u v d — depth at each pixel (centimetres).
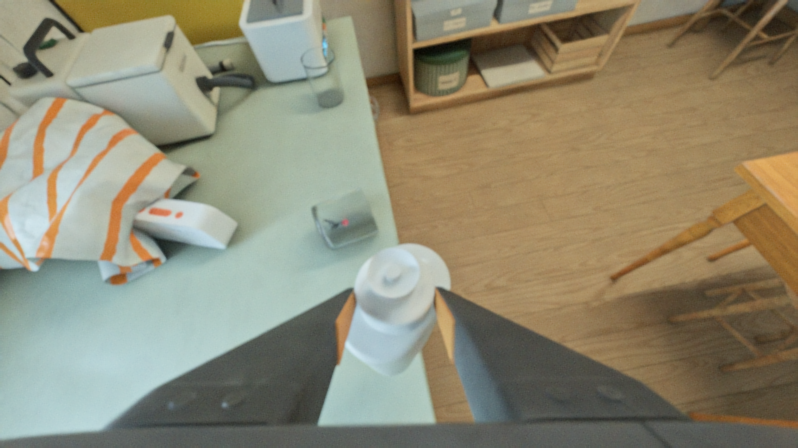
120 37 54.2
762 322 117.6
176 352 42.7
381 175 54.8
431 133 181.9
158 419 5.8
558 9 149.0
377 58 192.8
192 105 57.2
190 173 56.8
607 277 131.0
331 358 10.2
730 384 109.0
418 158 173.3
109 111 54.5
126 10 75.8
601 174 156.8
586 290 129.2
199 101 59.9
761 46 191.7
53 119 48.1
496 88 181.5
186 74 57.4
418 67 172.5
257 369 7.5
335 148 59.1
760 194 70.2
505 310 128.2
